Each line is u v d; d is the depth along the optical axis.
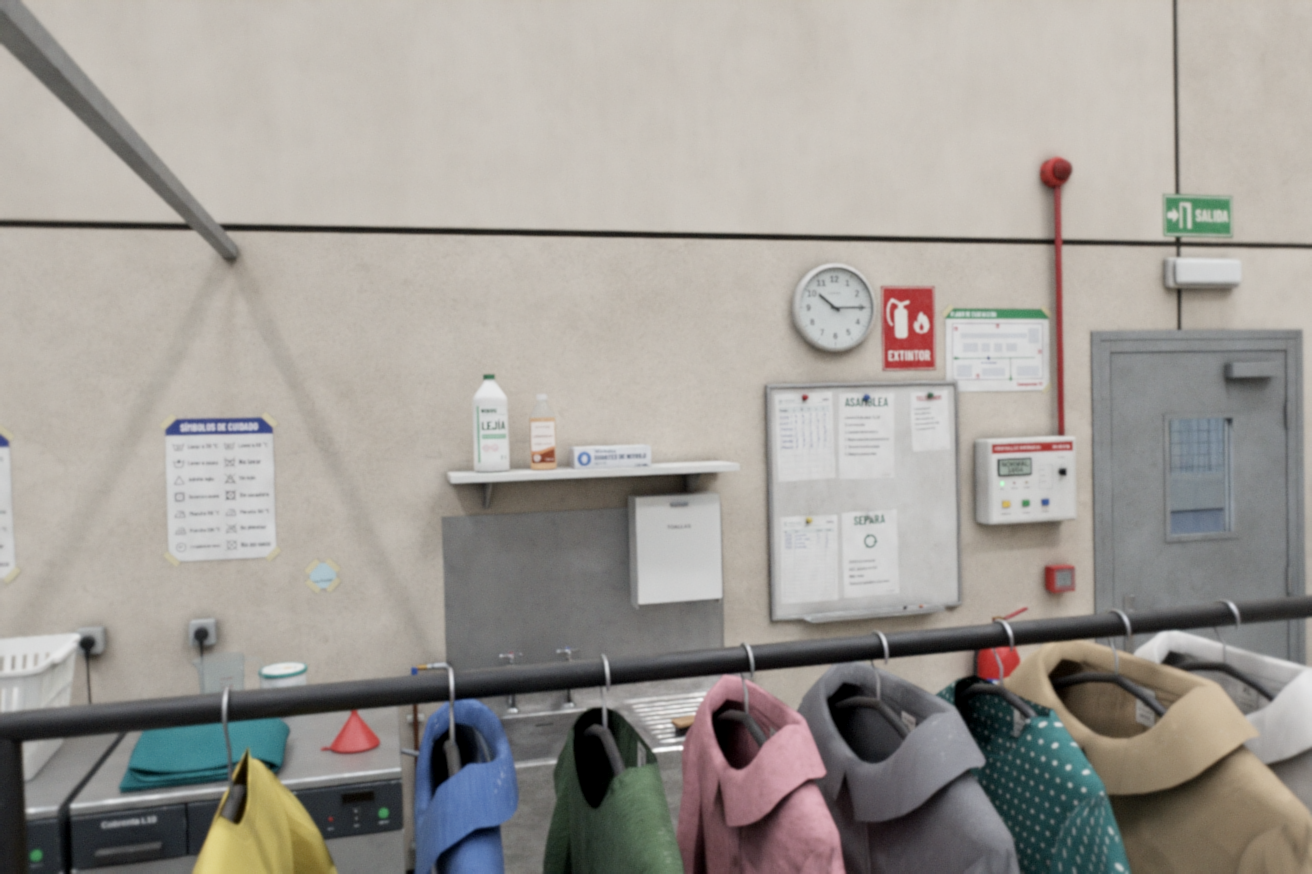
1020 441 3.643
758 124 3.466
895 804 0.999
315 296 3.115
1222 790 1.014
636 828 0.881
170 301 3.012
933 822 0.967
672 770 2.861
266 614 3.097
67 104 1.527
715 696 1.148
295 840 1.135
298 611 3.120
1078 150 3.784
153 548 3.014
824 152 3.528
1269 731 1.127
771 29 3.471
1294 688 1.113
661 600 3.295
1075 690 1.311
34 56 1.323
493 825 0.851
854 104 3.553
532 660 3.303
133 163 1.889
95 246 2.959
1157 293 3.884
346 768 2.411
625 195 3.353
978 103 3.676
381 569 3.180
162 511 3.018
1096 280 3.815
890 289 3.600
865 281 3.534
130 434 2.992
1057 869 1.014
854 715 1.241
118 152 1.809
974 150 3.675
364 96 3.140
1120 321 3.845
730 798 1.029
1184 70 3.896
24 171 2.909
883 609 3.599
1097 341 3.812
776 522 3.497
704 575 3.330
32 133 2.913
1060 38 3.756
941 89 3.637
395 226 3.172
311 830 1.138
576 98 3.306
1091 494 3.827
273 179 3.078
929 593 3.650
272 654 3.103
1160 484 3.902
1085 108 3.789
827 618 3.472
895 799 0.999
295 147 3.092
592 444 3.341
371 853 2.392
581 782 1.197
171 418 3.017
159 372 3.009
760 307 3.480
